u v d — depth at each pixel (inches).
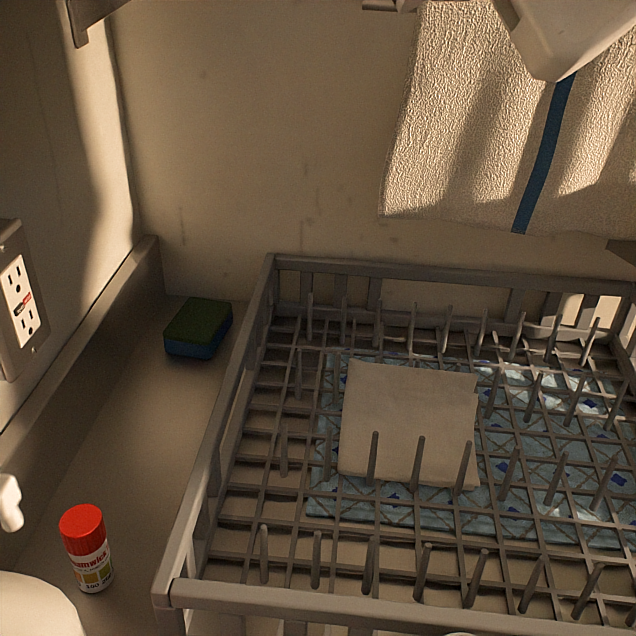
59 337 26.46
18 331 19.59
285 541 23.89
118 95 30.42
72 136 26.13
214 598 17.88
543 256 33.63
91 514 20.75
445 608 17.87
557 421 29.50
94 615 21.37
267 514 24.83
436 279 33.28
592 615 22.08
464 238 33.44
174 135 31.66
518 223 28.36
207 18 28.38
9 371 19.55
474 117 26.31
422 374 27.90
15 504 8.24
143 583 22.35
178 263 36.05
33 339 20.65
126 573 22.63
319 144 31.20
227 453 26.15
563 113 25.75
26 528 23.30
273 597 17.91
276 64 29.22
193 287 36.93
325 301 36.62
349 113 30.19
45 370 25.54
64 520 20.53
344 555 23.51
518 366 32.41
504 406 29.91
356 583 22.63
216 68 29.59
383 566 23.22
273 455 27.29
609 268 33.70
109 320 29.10
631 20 11.73
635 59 24.42
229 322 34.36
